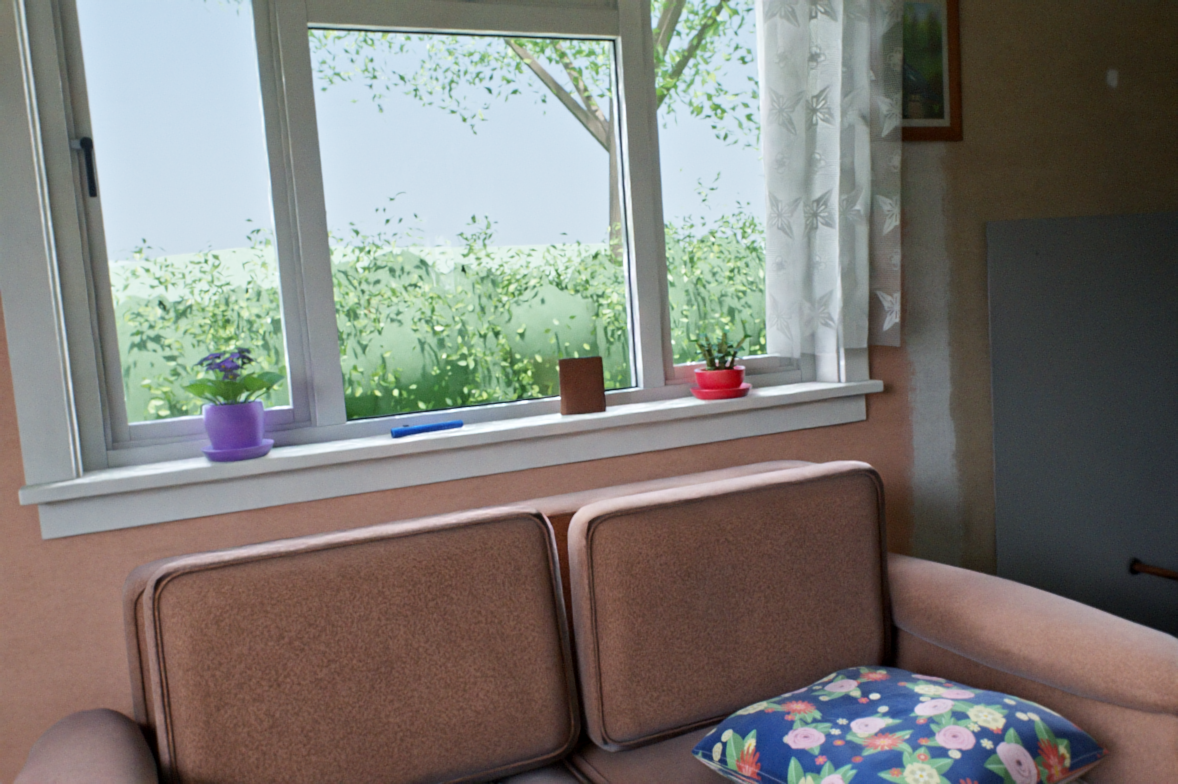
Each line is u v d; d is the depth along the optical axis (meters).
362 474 1.786
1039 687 1.590
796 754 1.372
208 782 1.356
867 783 1.277
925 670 1.822
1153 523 2.617
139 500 1.640
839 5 2.077
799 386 2.202
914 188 2.267
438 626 1.492
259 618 1.391
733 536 1.643
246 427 1.680
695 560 1.613
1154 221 2.547
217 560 1.407
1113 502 2.551
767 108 2.060
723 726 1.483
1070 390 2.465
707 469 2.092
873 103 2.184
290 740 1.390
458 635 1.503
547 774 1.583
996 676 1.664
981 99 2.330
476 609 1.519
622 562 1.572
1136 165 2.550
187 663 1.364
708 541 1.622
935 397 2.331
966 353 2.361
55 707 1.621
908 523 2.322
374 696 1.448
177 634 1.365
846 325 2.195
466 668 1.502
